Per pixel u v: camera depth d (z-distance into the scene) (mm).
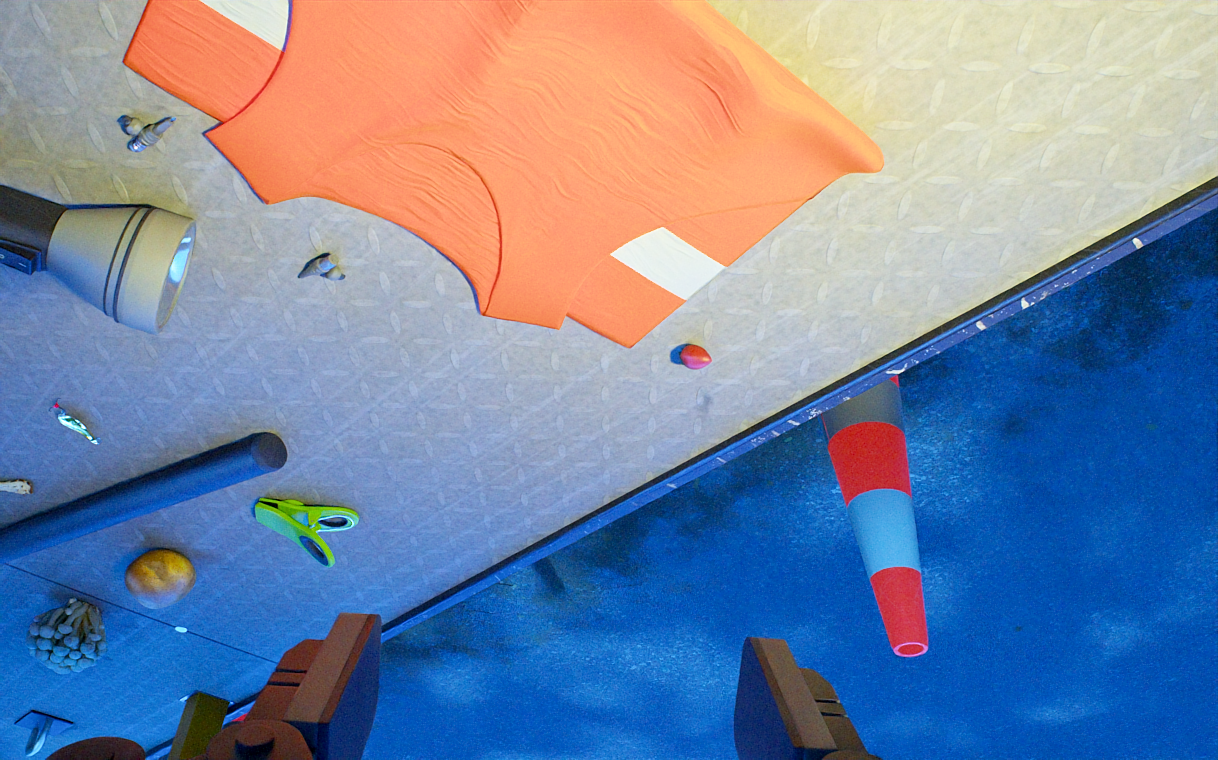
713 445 921
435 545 1080
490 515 1028
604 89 610
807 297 762
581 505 1009
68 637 1153
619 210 686
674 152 640
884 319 780
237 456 904
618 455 937
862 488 1596
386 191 679
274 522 1005
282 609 1210
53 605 1220
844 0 571
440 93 609
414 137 640
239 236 727
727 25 556
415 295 771
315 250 736
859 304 767
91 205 706
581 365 833
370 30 583
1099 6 568
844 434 1673
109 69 617
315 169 660
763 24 584
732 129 607
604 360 827
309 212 707
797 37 590
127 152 669
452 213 694
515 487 985
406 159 659
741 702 169
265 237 727
